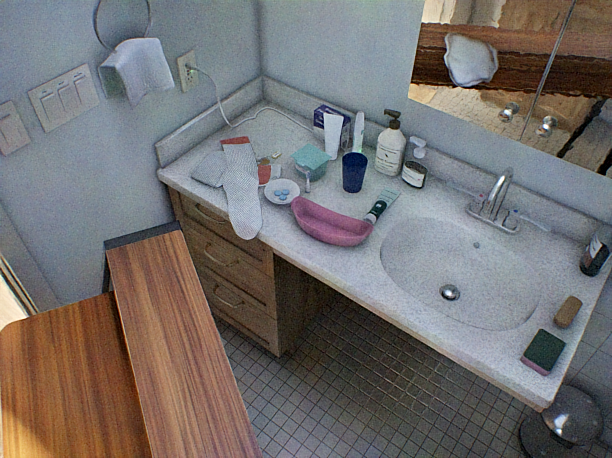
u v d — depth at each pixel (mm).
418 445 1915
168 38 1452
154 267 1230
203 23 1533
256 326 2001
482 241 1493
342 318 2275
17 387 1183
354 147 1652
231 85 1764
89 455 1087
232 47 1683
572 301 1296
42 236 1408
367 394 2043
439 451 1902
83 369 1215
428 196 1587
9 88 1153
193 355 1078
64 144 1333
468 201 1576
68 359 1232
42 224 1390
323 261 1409
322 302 2158
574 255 1440
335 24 1551
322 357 2147
